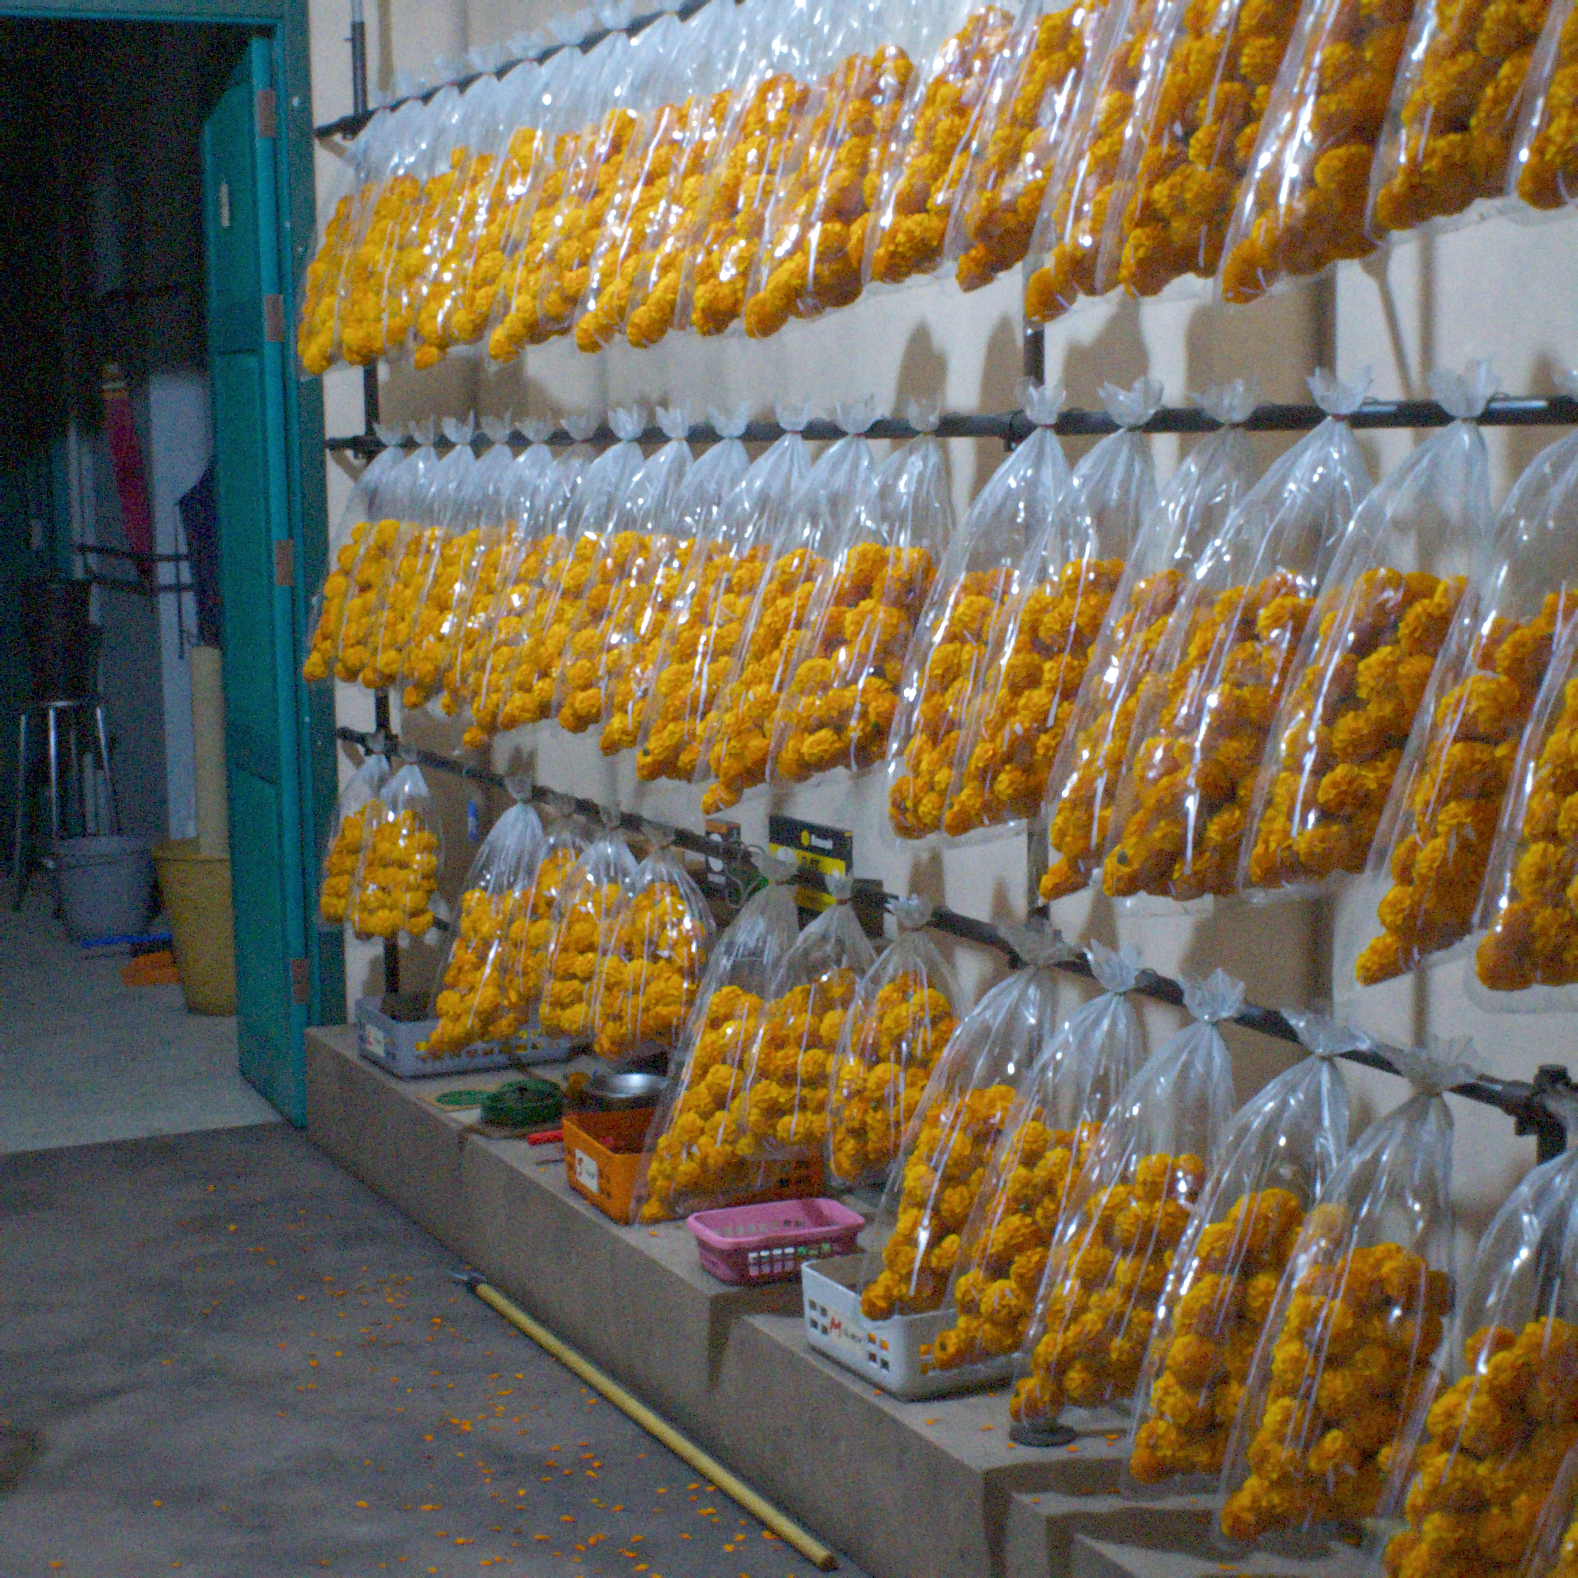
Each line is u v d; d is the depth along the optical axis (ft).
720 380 18.230
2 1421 15.118
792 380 17.301
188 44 28.221
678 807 19.312
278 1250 18.093
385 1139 19.096
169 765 29.969
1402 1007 12.379
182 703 29.955
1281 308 12.475
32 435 32.500
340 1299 17.078
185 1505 13.914
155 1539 13.502
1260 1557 10.996
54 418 31.875
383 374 20.428
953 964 14.842
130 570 30.833
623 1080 18.149
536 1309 16.668
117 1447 14.709
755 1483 14.012
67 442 31.991
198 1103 21.960
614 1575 12.991
